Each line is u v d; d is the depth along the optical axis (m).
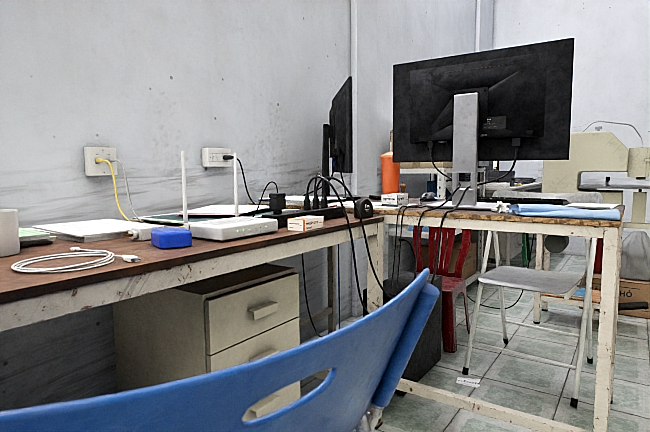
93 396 1.429
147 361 1.240
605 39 4.293
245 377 0.269
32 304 0.634
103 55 1.400
